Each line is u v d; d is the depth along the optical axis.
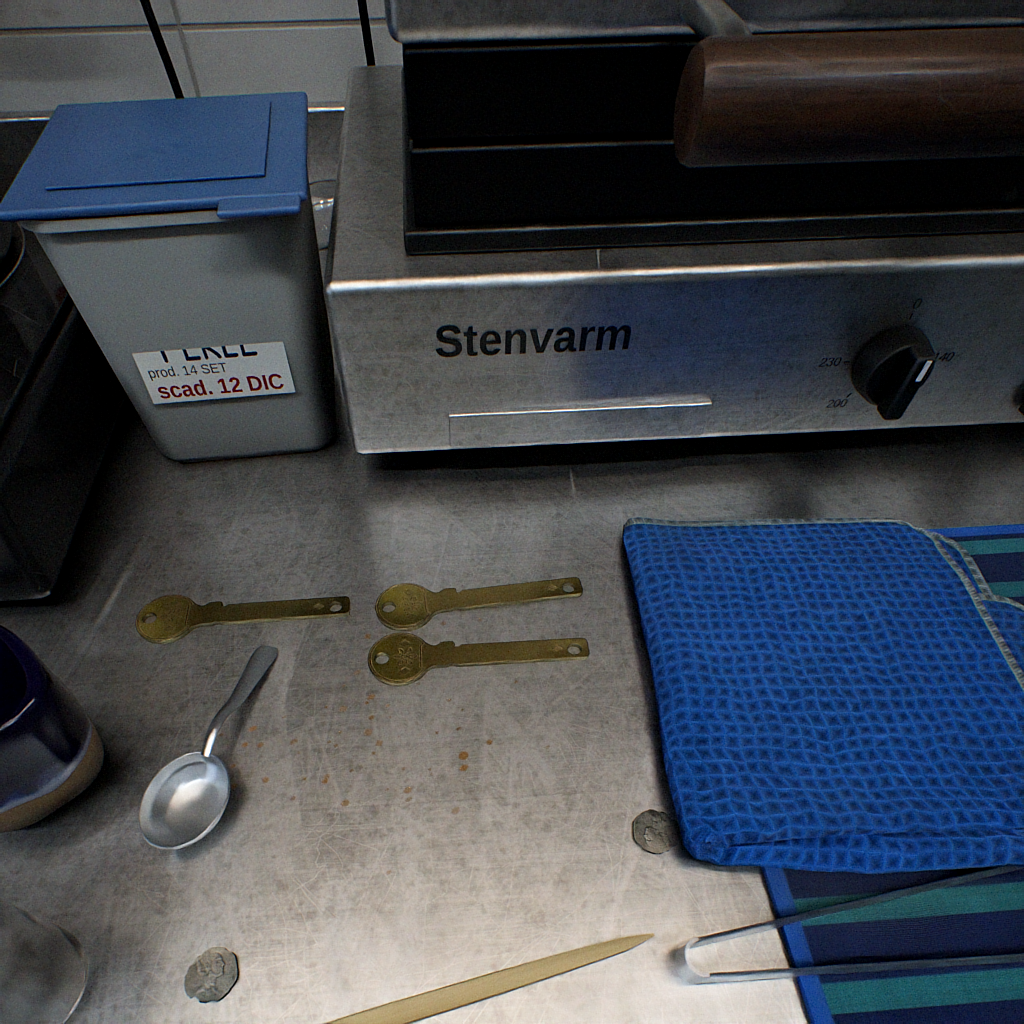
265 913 0.228
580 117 0.245
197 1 0.449
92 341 0.340
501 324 0.281
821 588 0.287
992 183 0.270
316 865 0.237
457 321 0.279
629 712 0.271
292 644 0.291
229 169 0.261
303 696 0.276
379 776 0.256
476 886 0.233
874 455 0.359
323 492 0.346
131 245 0.263
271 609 0.299
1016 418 0.339
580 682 0.279
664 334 0.289
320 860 0.238
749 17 0.224
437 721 0.269
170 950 0.222
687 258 0.273
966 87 0.174
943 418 0.336
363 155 0.334
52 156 0.273
